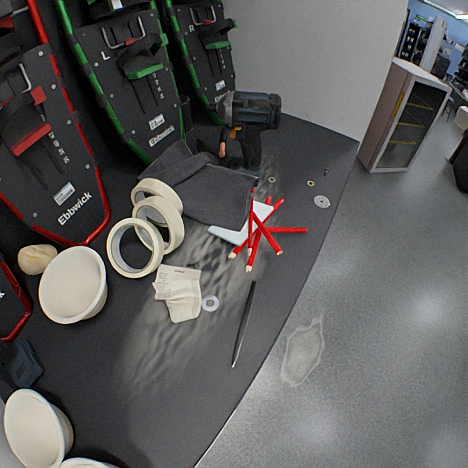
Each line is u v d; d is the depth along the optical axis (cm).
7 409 16.8
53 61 23.6
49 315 26.3
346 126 63.6
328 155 58.6
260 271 39.3
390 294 110.3
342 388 84.6
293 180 52.2
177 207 39.1
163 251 37.7
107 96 34.9
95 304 28.4
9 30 14.4
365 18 37.0
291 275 39.0
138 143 44.7
